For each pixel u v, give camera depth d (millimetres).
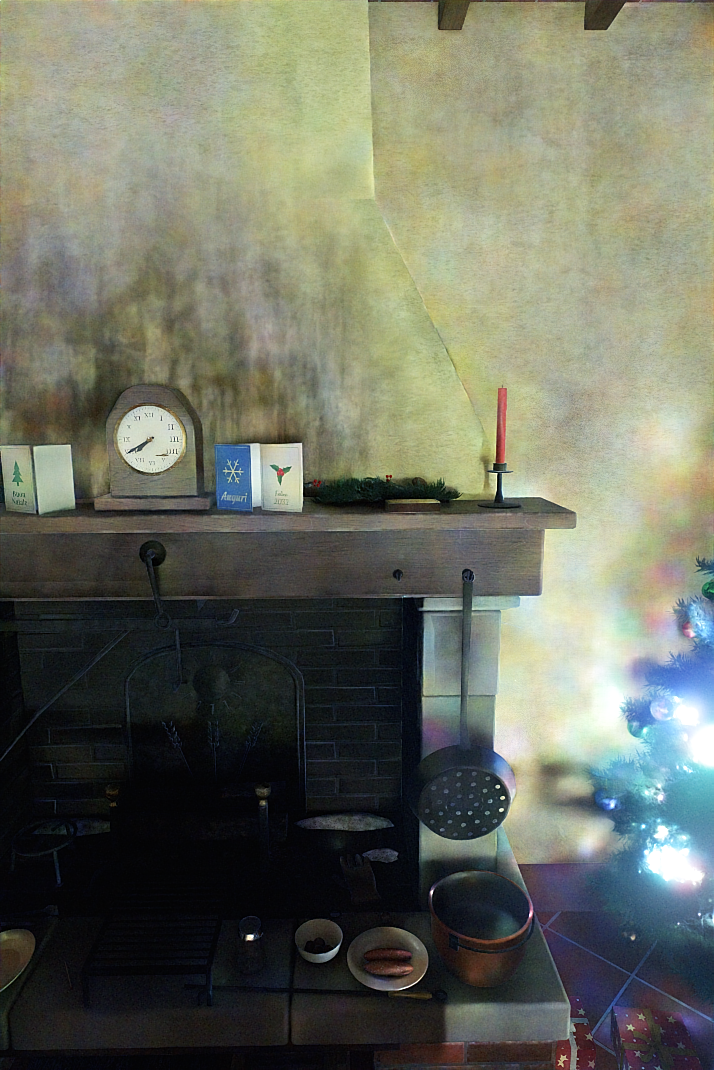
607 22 1947
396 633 2222
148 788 2170
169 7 1662
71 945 1752
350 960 1676
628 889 1694
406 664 2094
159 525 1491
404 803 2203
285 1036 1571
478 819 1654
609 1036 1989
